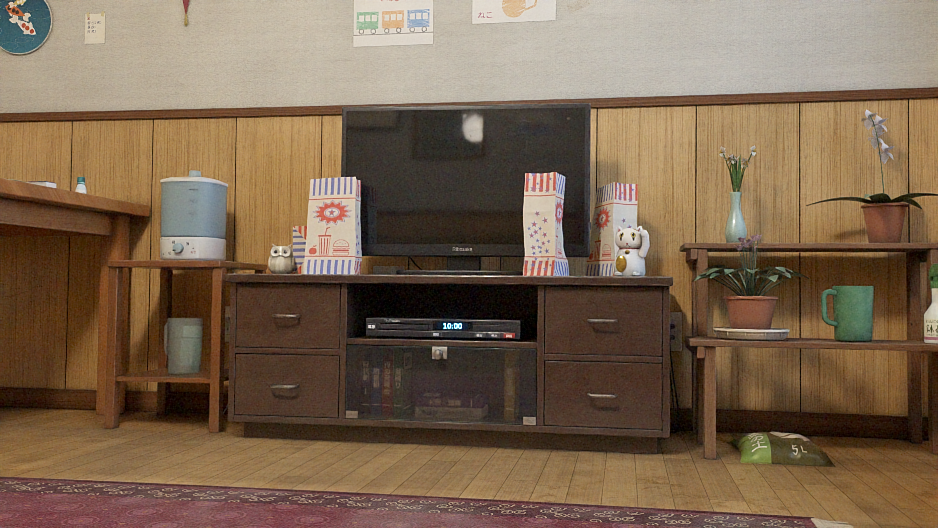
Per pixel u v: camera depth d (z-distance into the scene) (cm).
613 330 235.8
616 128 286.7
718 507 178.8
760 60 279.7
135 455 228.6
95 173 318.2
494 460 225.4
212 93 311.6
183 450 236.0
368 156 269.3
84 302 317.1
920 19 272.0
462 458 227.7
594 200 287.0
